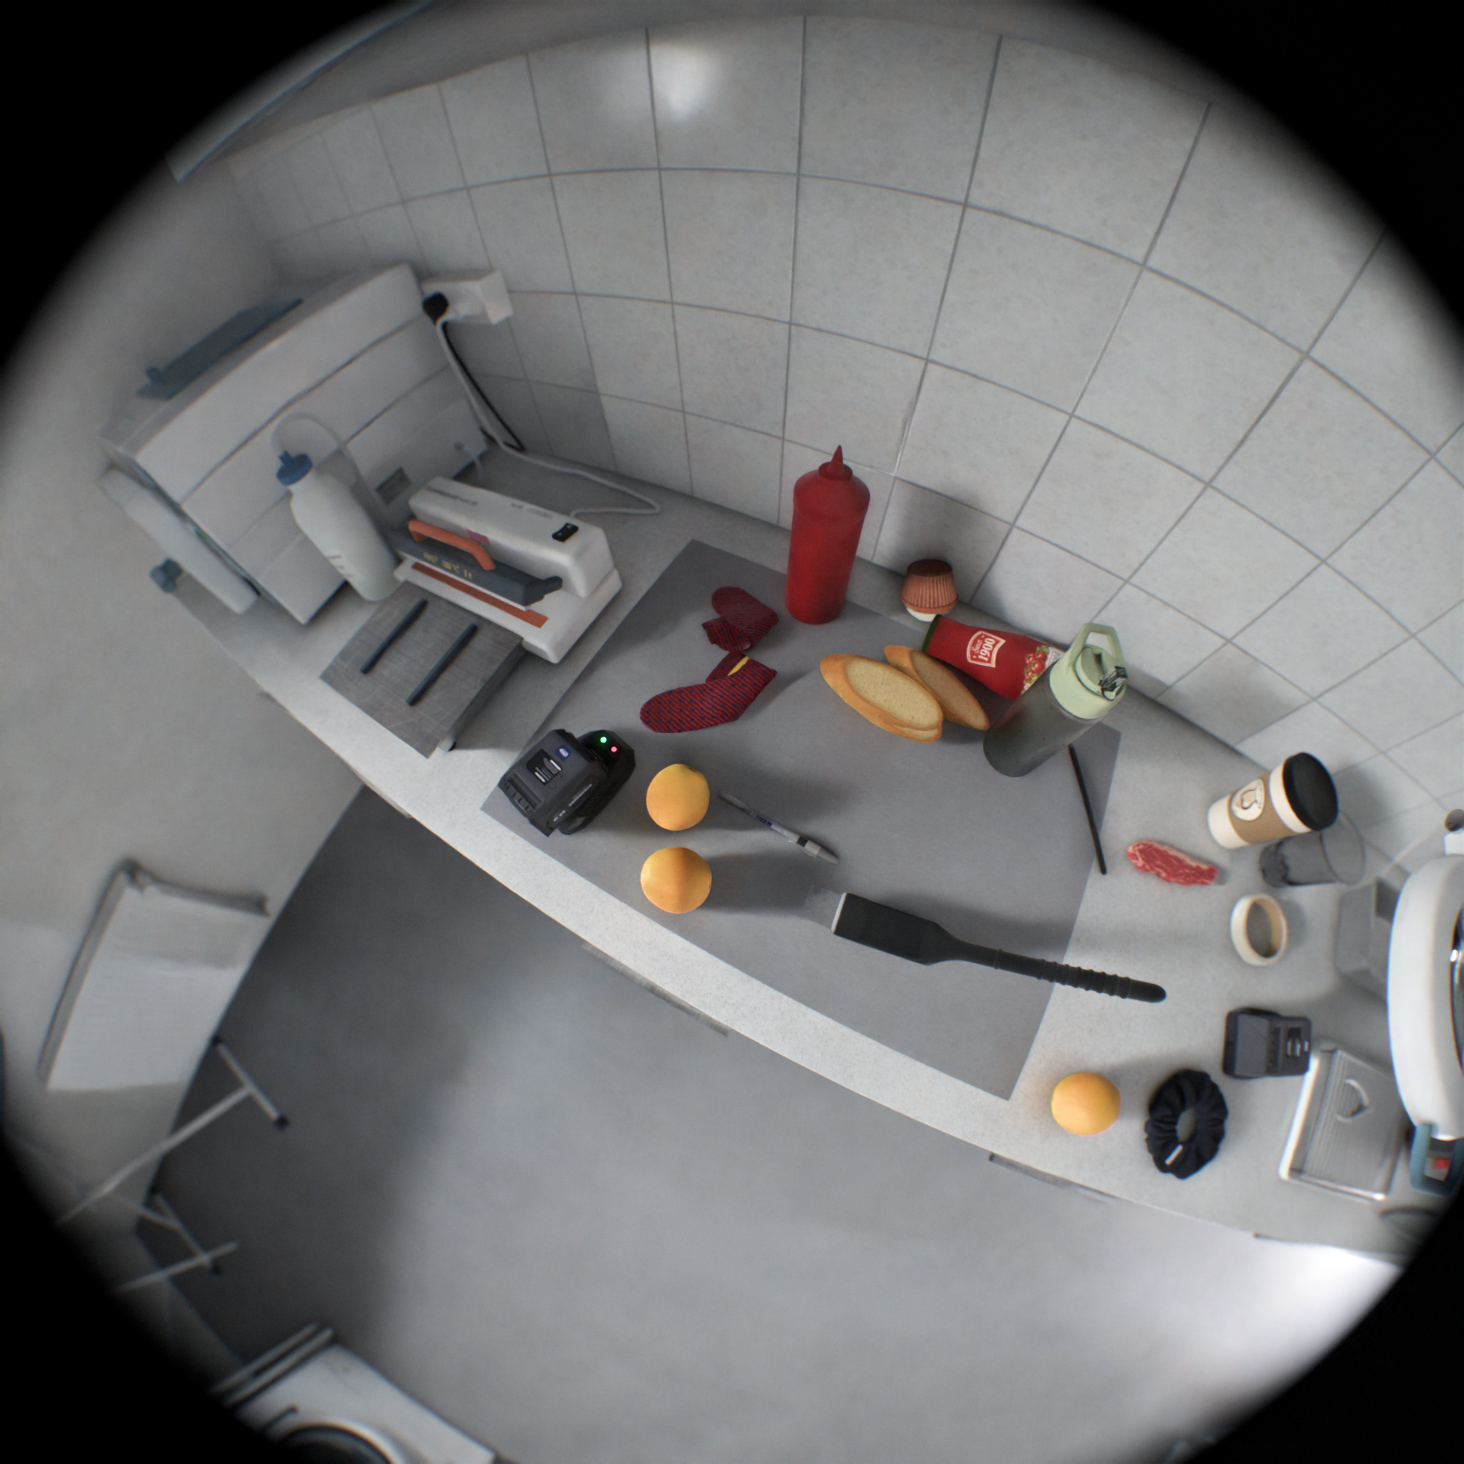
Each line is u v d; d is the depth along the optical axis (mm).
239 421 412
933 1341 862
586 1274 961
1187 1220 924
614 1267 974
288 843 1292
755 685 586
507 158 340
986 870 512
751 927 494
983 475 483
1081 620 567
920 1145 1102
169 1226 787
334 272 553
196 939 968
